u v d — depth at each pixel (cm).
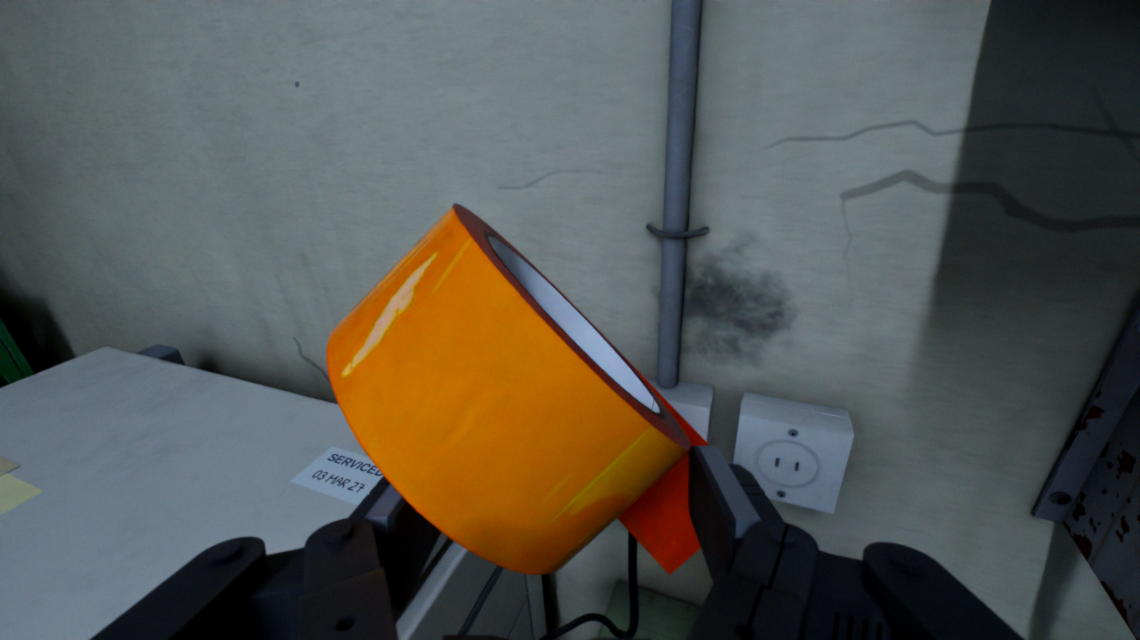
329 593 7.1
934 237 27.1
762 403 34.1
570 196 34.4
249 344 58.4
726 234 31.4
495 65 32.6
